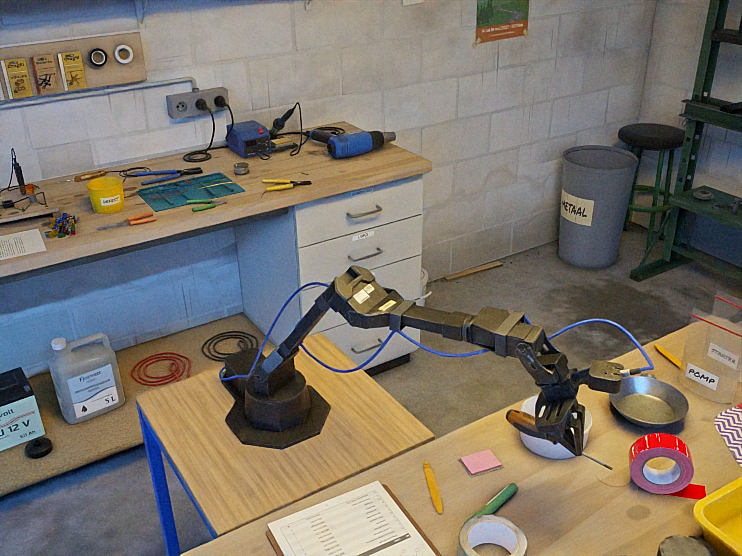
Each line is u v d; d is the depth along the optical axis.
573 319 3.400
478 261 3.872
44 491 2.506
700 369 1.517
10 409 2.412
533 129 3.706
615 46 3.784
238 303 3.186
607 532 1.224
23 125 2.459
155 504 2.444
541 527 1.236
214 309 3.134
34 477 2.338
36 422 2.482
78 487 2.519
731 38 3.162
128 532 2.341
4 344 2.715
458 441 1.427
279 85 2.887
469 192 3.644
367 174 2.538
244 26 2.721
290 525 1.245
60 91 2.447
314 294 2.639
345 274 1.322
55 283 2.726
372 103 3.145
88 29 2.448
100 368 2.534
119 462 2.624
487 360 3.128
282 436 1.499
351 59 3.008
